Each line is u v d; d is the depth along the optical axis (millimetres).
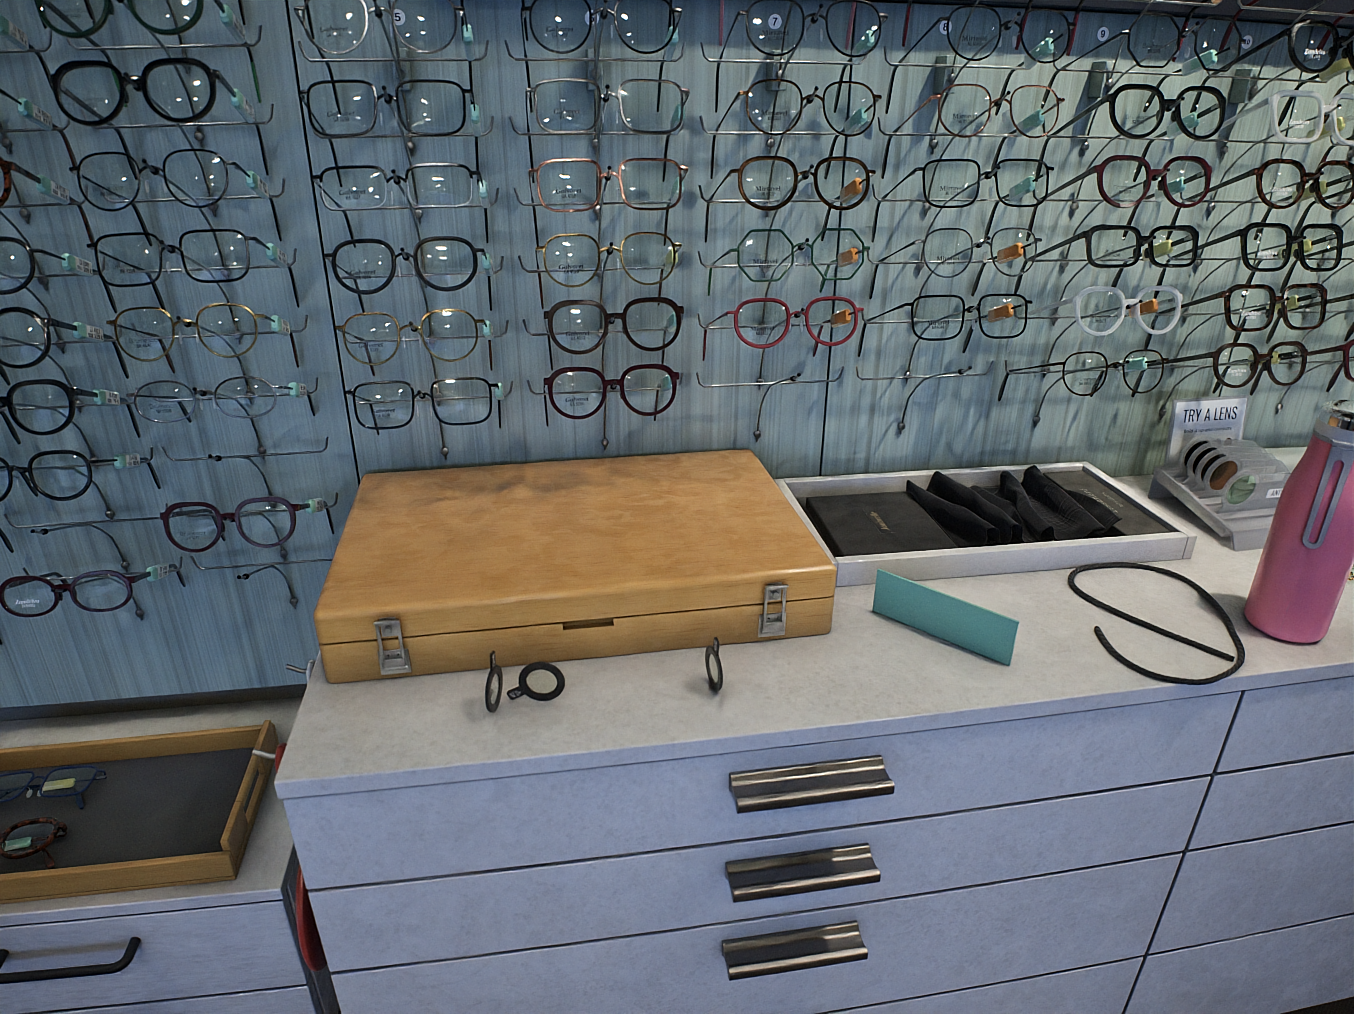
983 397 1064
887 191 938
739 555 790
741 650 777
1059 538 949
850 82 765
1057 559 906
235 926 866
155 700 1105
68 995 871
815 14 731
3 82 762
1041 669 751
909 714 696
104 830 909
